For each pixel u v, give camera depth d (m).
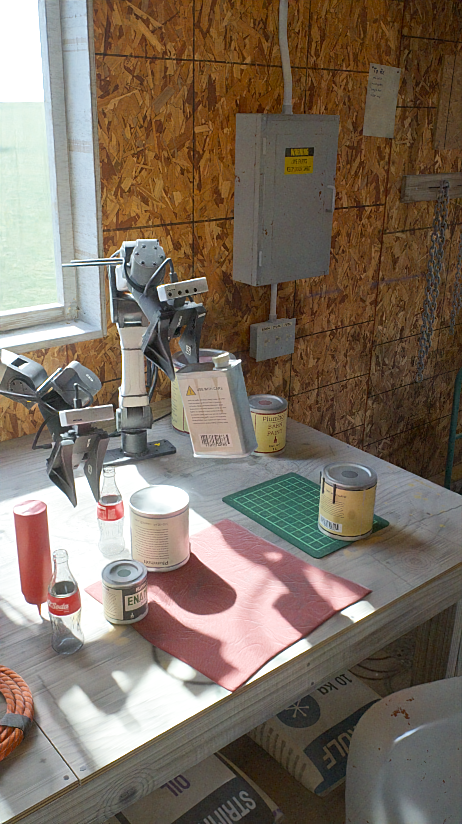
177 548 1.390
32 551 1.202
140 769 1.043
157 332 1.344
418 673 1.764
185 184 2.042
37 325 2.021
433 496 1.699
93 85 1.788
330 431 2.771
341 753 1.595
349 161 2.409
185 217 2.075
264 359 2.377
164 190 2.006
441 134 2.635
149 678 1.143
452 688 1.292
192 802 1.449
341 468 1.540
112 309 1.650
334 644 1.263
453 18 2.510
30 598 1.238
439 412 3.201
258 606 1.311
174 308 1.344
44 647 1.203
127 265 1.390
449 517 1.614
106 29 1.771
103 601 1.263
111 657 1.185
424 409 3.121
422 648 1.736
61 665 1.165
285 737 1.619
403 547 1.500
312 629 1.255
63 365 1.974
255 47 2.050
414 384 3.020
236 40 2.005
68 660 1.176
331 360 2.652
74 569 1.404
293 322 2.409
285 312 2.434
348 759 1.255
